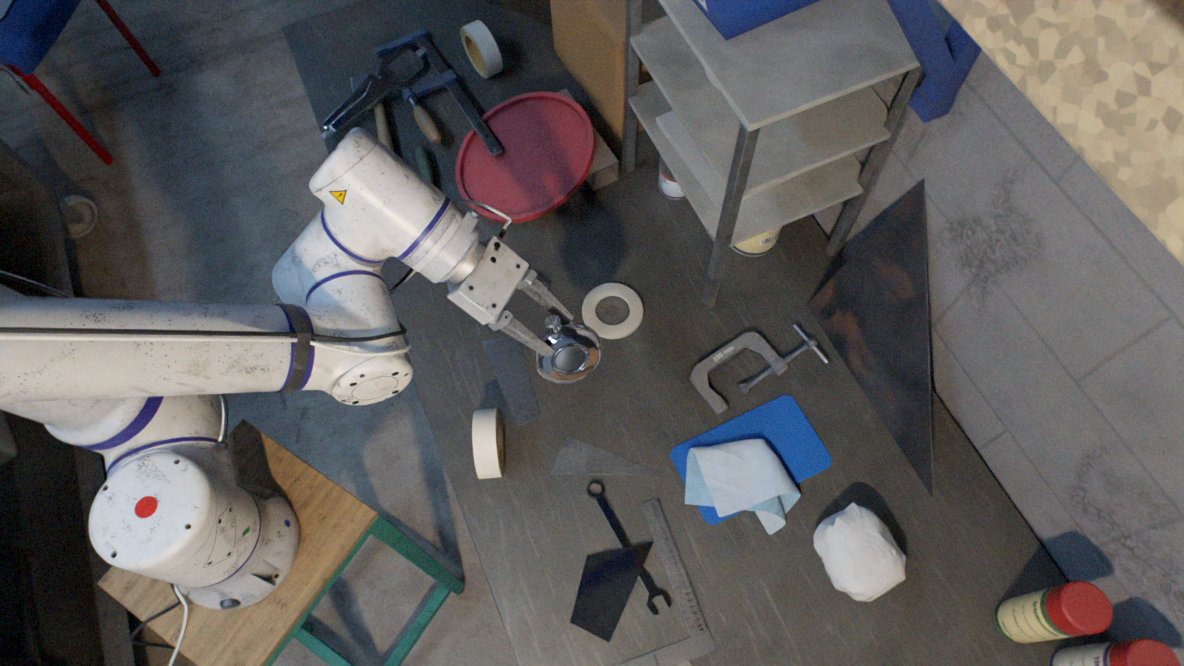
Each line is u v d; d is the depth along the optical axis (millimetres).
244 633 1221
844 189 1297
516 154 1564
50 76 2962
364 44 1769
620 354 1415
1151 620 1096
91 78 2954
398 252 946
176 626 1228
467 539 2162
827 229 1520
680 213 1547
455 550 2150
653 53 1253
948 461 1313
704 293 1417
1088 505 1124
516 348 1423
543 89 1698
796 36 1056
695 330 1432
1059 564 1242
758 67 1033
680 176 1317
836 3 1081
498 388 1391
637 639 1201
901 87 1153
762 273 1482
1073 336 1024
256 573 1205
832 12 1074
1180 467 945
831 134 1172
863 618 1208
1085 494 1121
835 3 1081
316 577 1255
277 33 3037
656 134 1358
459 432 1356
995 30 156
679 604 1220
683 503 1292
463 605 2086
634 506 1292
